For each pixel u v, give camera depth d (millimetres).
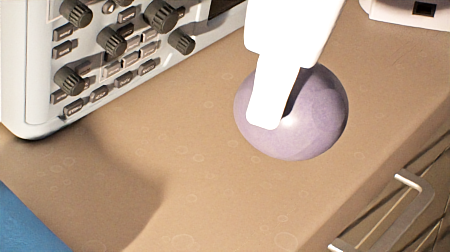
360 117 653
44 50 558
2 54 570
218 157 611
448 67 705
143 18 613
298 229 566
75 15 535
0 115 610
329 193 592
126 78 640
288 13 423
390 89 680
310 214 576
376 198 754
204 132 629
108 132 623
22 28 543
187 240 553
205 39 692
